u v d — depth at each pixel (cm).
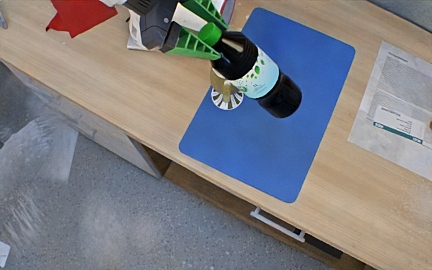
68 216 173.7
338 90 93.3
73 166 181.6
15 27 102.2
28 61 98.3
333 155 88.4
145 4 41.0
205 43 47.0
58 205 175.5
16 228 171.8
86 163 182.0
